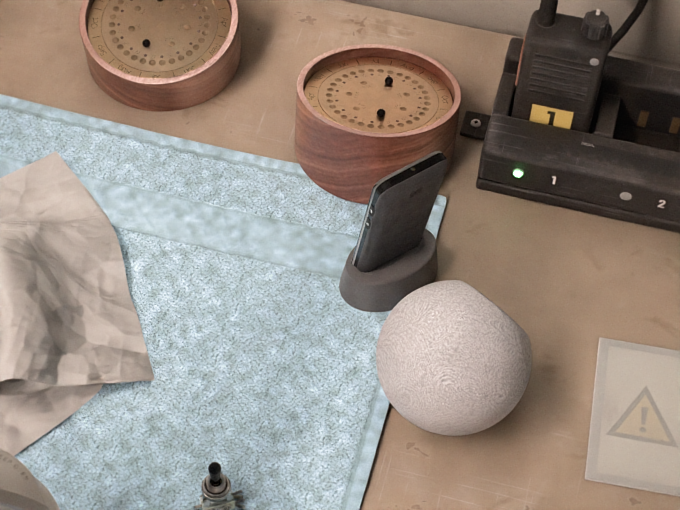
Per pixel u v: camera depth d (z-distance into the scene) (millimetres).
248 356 1018
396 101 1104
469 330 927
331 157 1079
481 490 967
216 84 1150
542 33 1043
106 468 964
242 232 1080
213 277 1056
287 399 999
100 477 961
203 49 1138
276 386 1004
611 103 1107
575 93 1068
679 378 1018
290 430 985
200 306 1041
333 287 1053
